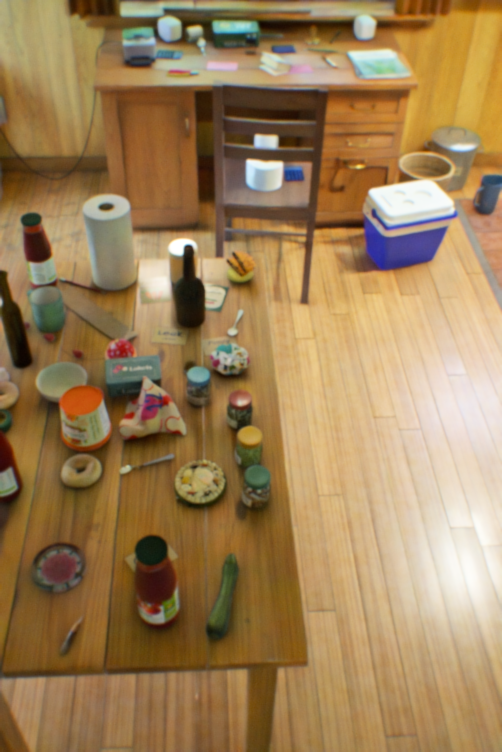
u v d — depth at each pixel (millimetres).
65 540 1554
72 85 3778
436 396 2909
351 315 3251
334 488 2587
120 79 3167
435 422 2812
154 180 3479
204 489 1629
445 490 2588
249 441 1641
